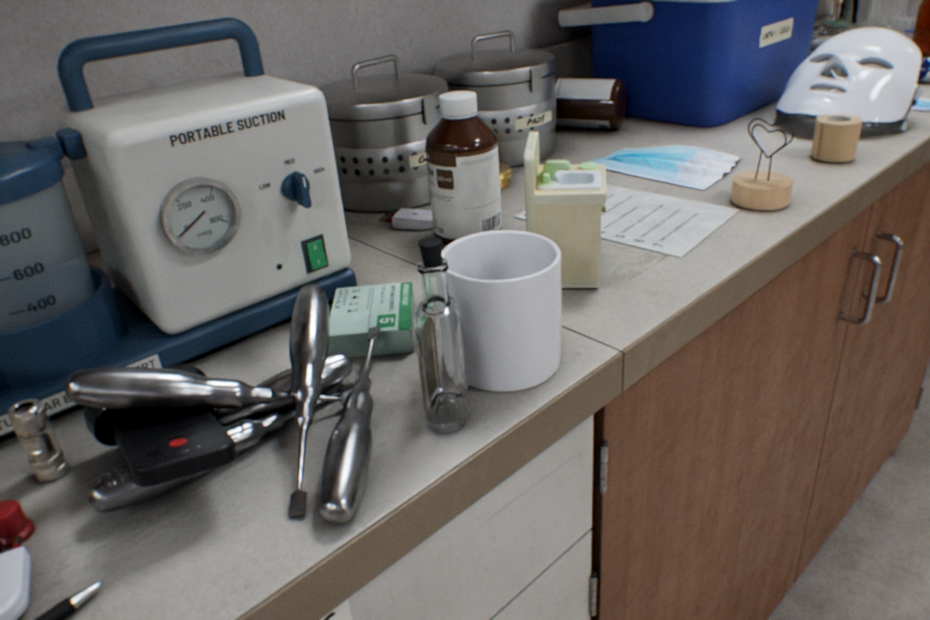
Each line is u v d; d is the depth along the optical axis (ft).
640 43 3.713
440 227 2.535
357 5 3.278
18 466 1.646
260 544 1.389
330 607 1.392
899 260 3.330
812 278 2.944
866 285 3.521
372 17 3.352
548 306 1.707
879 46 3.392
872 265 3.490
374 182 2.838
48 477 1.584
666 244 2.454
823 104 3.328
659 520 2.581
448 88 3.227
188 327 1.927
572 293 2.200
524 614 2.086
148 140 1.705
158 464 1.332
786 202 2.668
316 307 1.774
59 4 2.478
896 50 3.370
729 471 2.944
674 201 2.795
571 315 2.083
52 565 1.377
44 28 2.469
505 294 1.639
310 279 2.131
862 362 3.911
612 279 2.264
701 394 2.505
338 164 2.857
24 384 1.755
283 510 1.466
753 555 3.557
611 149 3.451
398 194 2.873
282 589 1.293
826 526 4.502
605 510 2.252
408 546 1.504
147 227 1.768
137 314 2.055
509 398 1.749
